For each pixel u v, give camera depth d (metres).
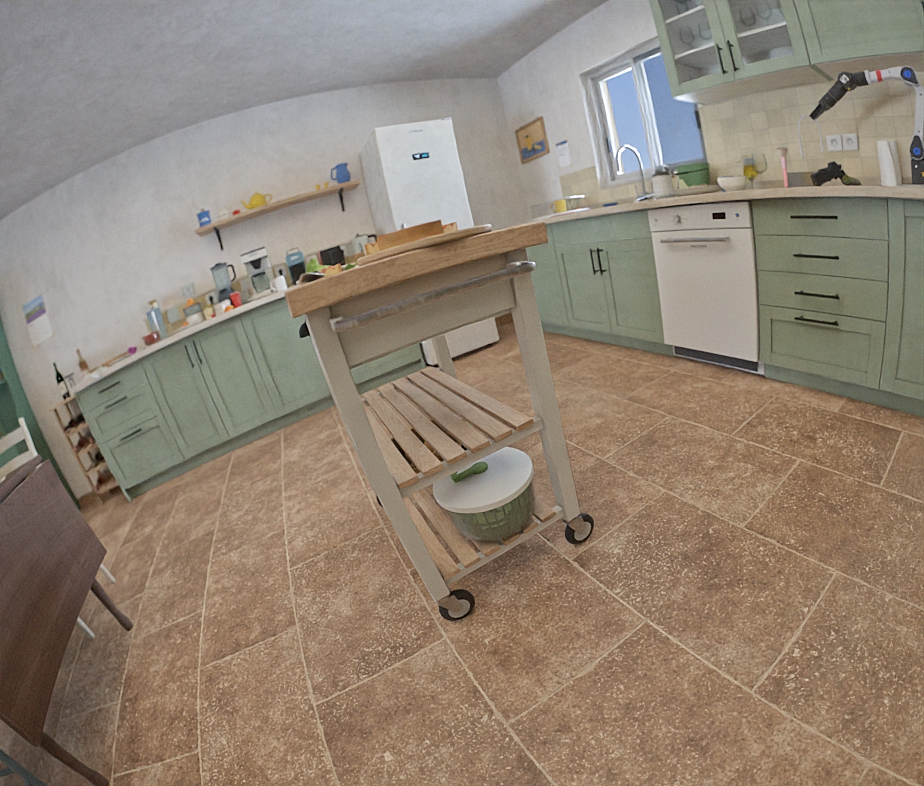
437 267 0.666
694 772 0.495
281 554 1.253
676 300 2.072
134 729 0.467
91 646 0.685
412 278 0.707
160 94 1.298
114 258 1.776
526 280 0.836
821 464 1.202
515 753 0.593
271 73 1.808
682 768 0.509
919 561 0.729
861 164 1.429
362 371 2.749
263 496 1.668
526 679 0.760
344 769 0.543
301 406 2.515
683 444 1.513
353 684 0.760
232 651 0.821
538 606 0.956
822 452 1.256
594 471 1.471
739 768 0.476
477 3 1.827
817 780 0.397
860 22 0.891
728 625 0.784
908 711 0.429
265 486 1.759
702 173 2.033
